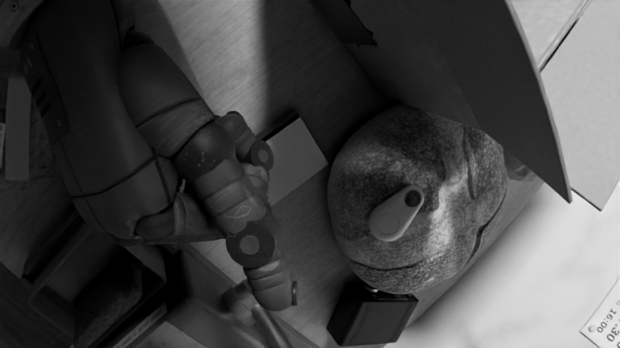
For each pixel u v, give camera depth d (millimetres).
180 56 215
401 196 294
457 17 148
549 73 234
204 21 273
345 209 319
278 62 307
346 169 317
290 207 359
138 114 113
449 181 309
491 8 115
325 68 324
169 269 281
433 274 351
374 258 329
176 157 123
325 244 389
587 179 188
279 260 133
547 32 254
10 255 266
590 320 348
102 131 110
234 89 302
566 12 252
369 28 257
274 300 132
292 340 357
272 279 131
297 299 136
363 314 394
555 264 438
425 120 311
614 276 362
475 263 526
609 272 371
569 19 245
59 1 98
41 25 99
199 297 247
